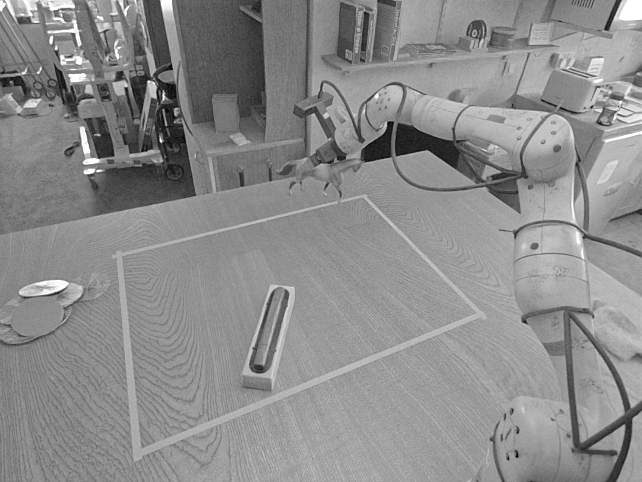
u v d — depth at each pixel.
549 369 0.909
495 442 0.529
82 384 0.839
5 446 0.737
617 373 0.433
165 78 2.933
